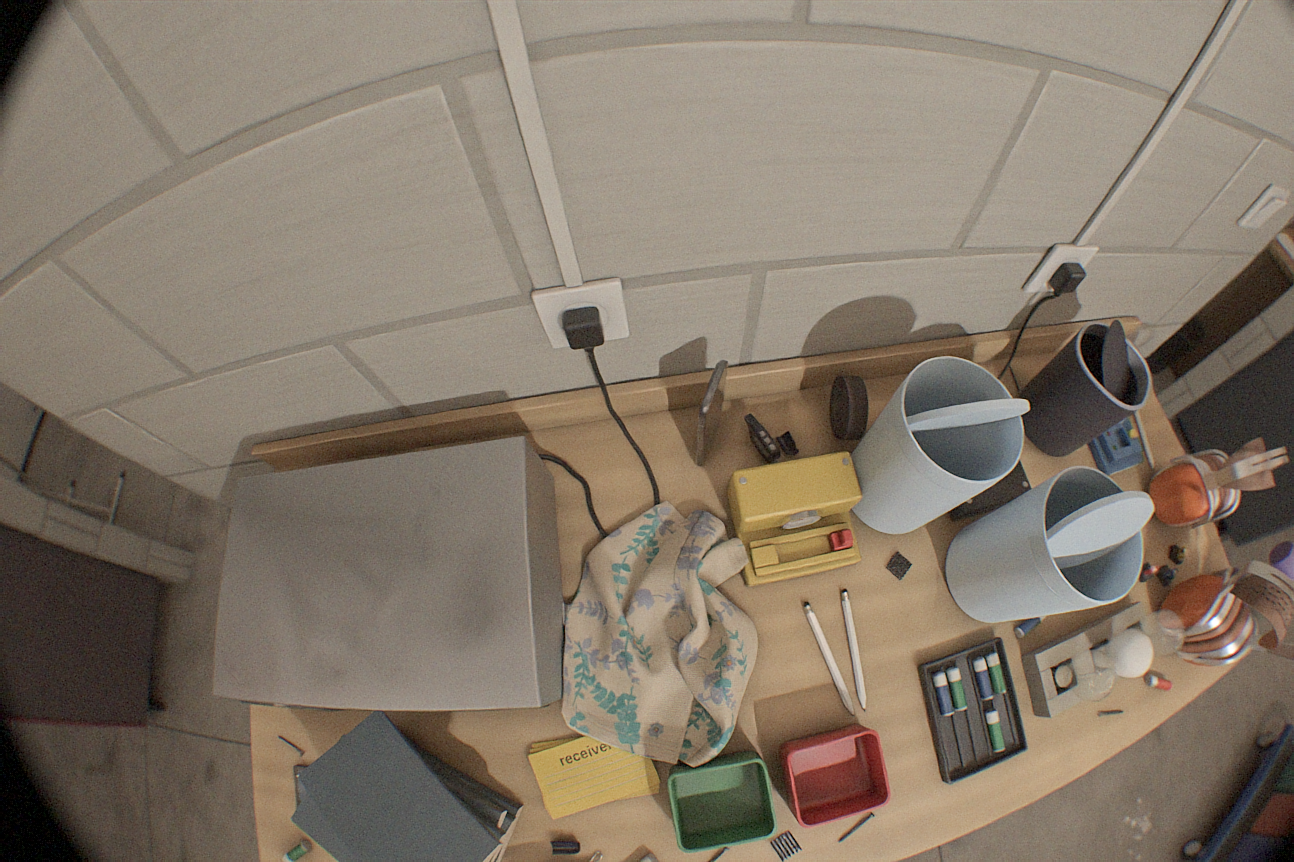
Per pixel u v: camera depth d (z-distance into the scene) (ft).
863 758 1.388
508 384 1.819
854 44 0.853
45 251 0.686
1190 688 1.324
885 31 0.825
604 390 1.787
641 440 2.012
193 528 4.680
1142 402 1.427
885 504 1.576
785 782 1.340
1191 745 3.122
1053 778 1.267
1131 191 1.262
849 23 0.805
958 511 1.729
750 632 1.573
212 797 3.112
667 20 0.777
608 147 1.022
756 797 1.347
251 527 1.383
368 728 1.162
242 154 0.772
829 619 1.650
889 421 1.411
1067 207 1.334
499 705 1.155
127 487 4.929
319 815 0.983
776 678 1.557
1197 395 4.441
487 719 1.488
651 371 1.912
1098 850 2.809
